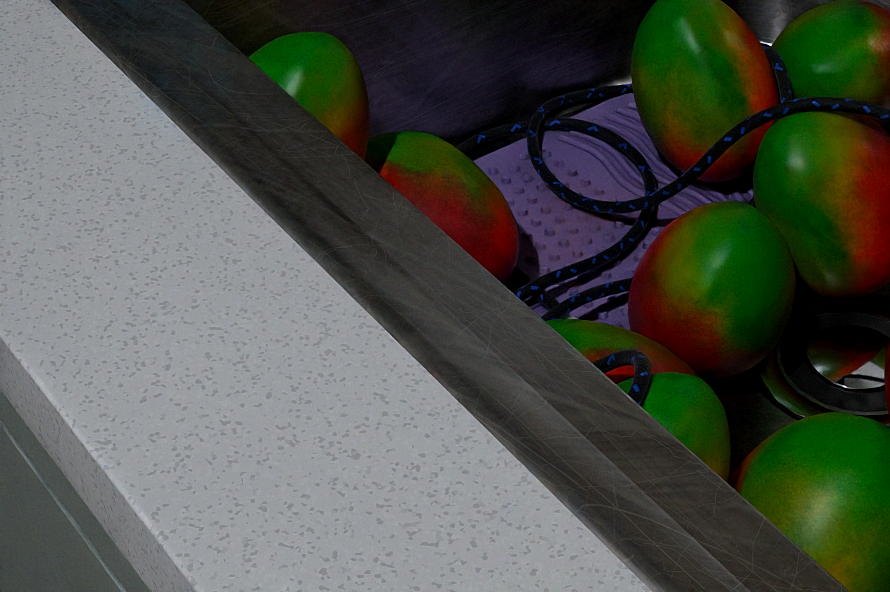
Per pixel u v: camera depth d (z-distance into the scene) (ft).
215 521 1.510
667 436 1.578
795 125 2.450
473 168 2.496
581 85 2.975
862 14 2.727
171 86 1.983
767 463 2.023
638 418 1.594
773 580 1.452
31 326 1.698
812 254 2.478
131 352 1.670
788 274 2.321
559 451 1.555
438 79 2.789
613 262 2.641
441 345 1.659
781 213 2.467
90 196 1.852
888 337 2.524
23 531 2.564
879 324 2.558
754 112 2.640
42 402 1.649
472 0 2.752
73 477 1.656
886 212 2.466
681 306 2.276
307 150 1.901
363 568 1.471
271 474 1.552
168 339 1.684
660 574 1.453
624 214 2.734
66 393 1.628
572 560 1.479
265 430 1.593
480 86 2.846
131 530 1.555
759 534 1.490
